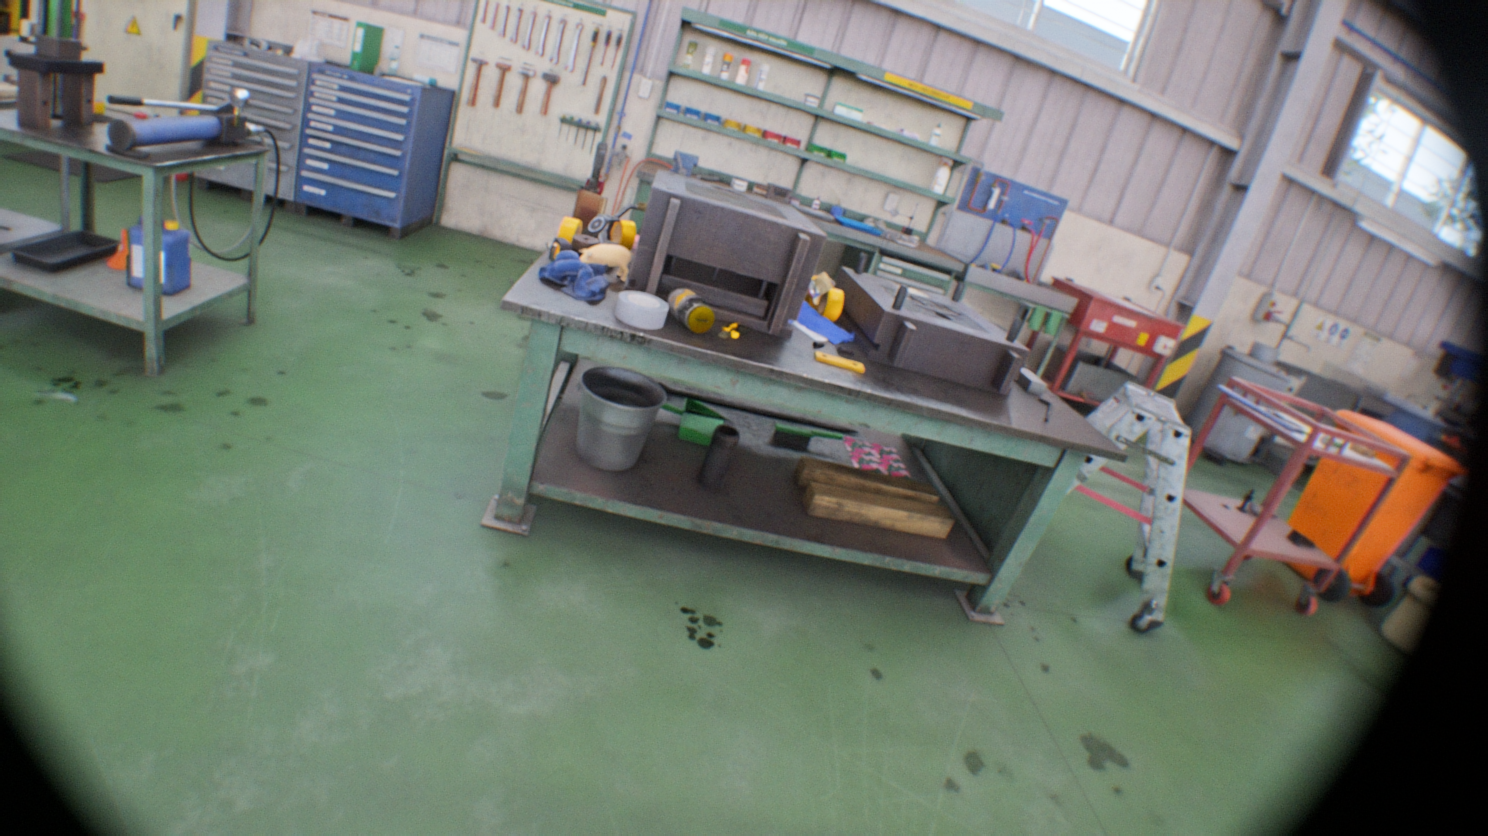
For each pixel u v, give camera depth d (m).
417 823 0.944
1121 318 4.150
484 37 4.030
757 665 1.517
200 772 0.886
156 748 0.890
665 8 4.014
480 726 1.160
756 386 1.636
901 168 4.379
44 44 1.606
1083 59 4.197
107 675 0.966
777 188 3.871
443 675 1.244
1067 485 1.749
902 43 4.269
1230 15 4.159
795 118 4.257
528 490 1.740
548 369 1.595
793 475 2.165
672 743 1.246
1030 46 4.070
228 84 3.521
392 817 0.940
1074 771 1.380
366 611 1.332
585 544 1.780
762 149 4.325
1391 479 2.161
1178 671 1.841
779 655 1.567
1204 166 4.574
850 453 2.446
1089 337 4.216
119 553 1.218
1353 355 4.985
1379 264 4.856
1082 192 4.661
